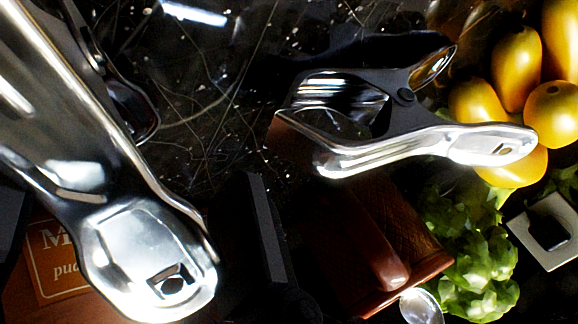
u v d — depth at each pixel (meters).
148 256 0.089
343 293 0.262
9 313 0.114
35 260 0.118
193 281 0.099
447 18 0.185
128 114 0.121
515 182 0.256
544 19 0.218
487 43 0.229
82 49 0.068
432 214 0.330
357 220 0.232
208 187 0.198
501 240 0.332
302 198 0.281
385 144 0.146
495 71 0.237
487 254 0.320
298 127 0.139
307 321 0.087
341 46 0.160
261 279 0.092
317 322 0.089
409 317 0.305
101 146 0.070
